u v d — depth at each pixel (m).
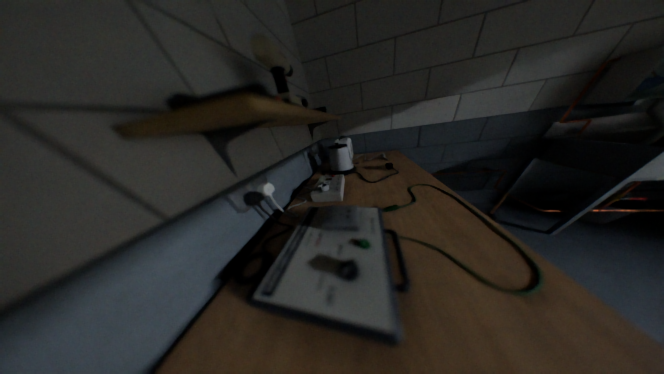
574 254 0.890
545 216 1.190
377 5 0.748
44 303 0.143
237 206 0.348
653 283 0.714
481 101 0.939
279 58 0.362
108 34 0.197
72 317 0.155
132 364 0.190
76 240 0.162
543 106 0.909
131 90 0.212
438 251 0.303
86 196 0.170
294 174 0.695
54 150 0.156
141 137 0.218
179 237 0.250
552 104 0.896
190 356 0.208
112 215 0.186
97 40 0.188
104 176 0.185
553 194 1.253
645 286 0.708
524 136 1.034
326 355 0.189
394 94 0.985
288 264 0.260
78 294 0.160
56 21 0.163
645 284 0.715
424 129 1.101
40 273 0.143
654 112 0.769
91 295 0.167
